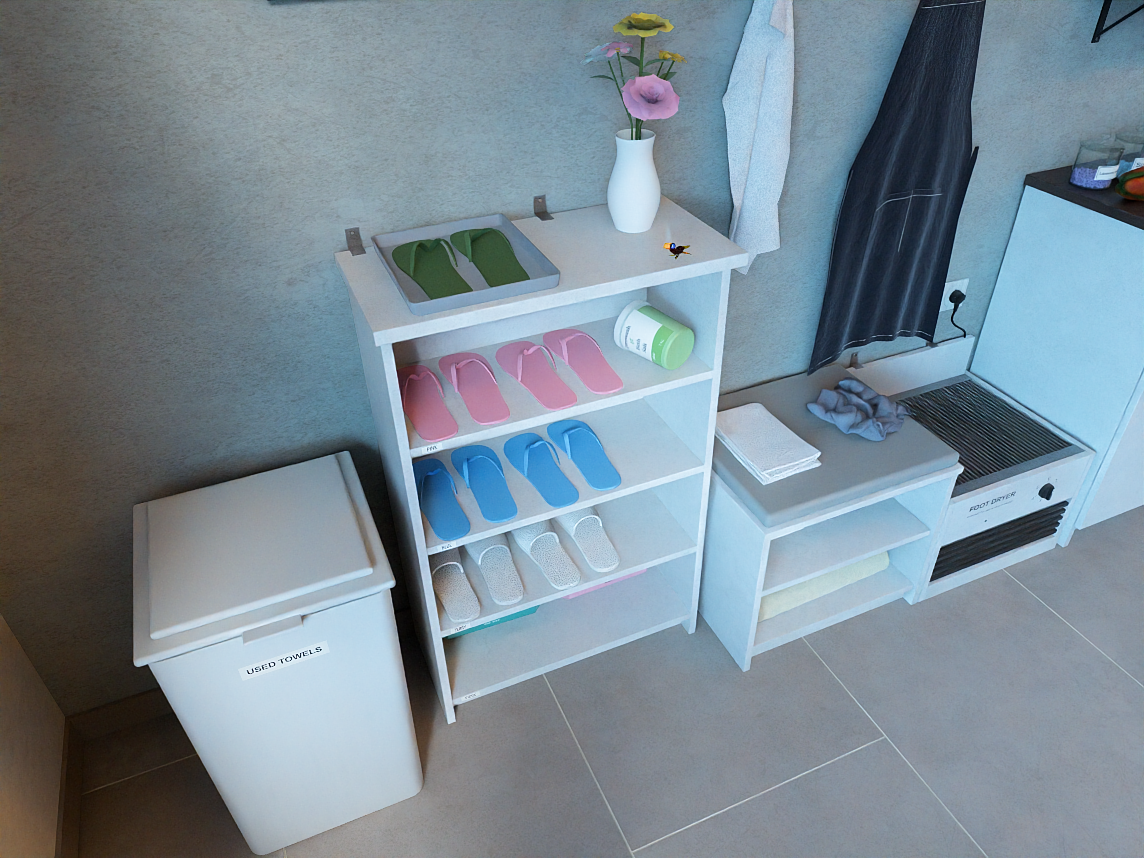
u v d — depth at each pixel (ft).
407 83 4.547
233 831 5.480
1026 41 6.133
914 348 7.506
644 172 4.763
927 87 5.780
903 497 6.696
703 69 5.211
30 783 5.025
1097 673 6.361
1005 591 7.054
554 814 5.533
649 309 5.269
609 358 5.411
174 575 4.418
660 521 6.386
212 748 4.601
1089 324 6.679
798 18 5.287
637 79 4.373
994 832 5.378
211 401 5.073
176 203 4.402
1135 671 6.369
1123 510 7.405
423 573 5.198
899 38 5.673
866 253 6.383
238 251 4.663
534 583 5.886
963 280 7.242
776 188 5.578
